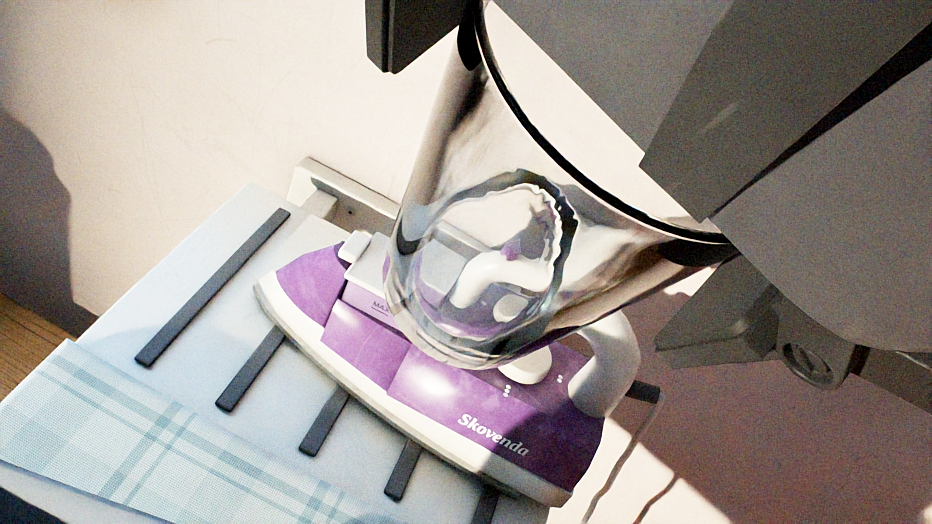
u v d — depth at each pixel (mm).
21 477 189
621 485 788
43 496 190
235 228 513
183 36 583
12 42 640
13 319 795
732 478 731
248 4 548
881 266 60
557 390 435
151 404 369
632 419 717
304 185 619
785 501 731
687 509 783
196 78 607
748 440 690
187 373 411
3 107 700
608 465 772
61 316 914
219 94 611
